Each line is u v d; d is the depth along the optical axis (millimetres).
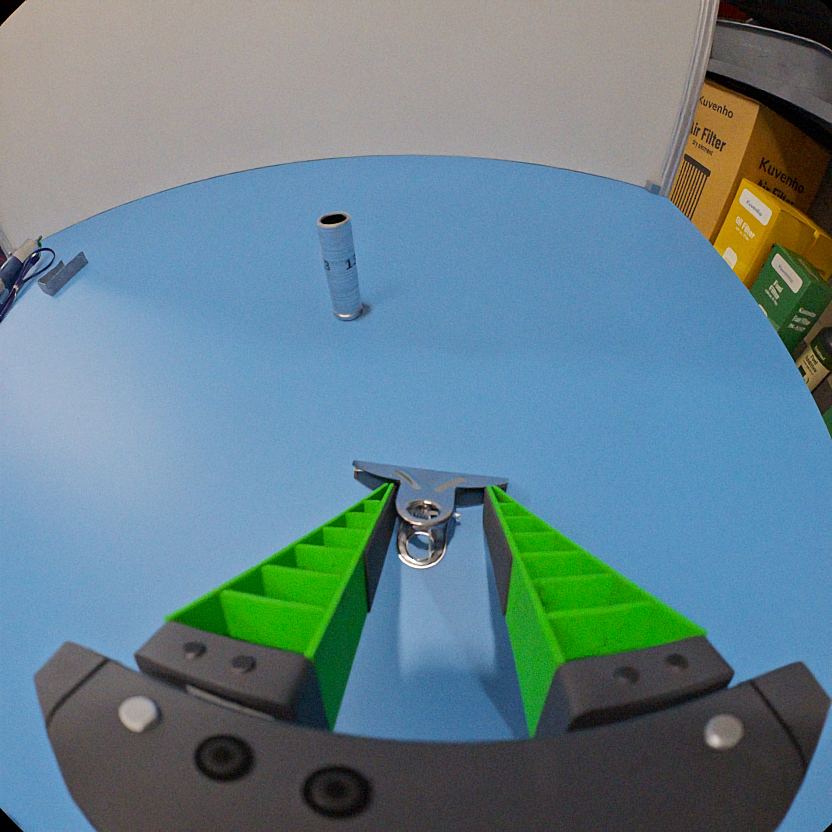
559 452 194
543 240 317
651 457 191
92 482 175
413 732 118
